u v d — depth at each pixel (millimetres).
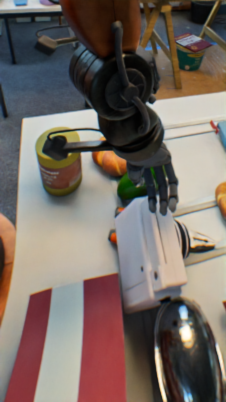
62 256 463
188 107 825
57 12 1525
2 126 1723
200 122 770
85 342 340
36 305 361
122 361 333
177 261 360
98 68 238
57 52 2544
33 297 366
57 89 2077
